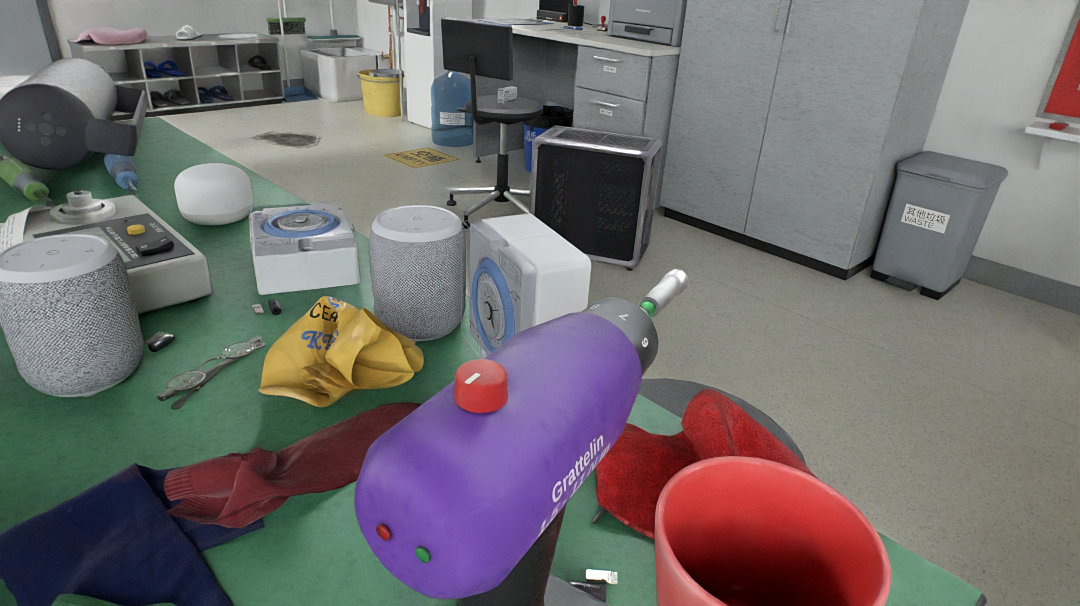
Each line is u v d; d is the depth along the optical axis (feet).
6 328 1.630
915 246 8.236
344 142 13.324
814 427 5.865
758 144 8.838
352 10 17.649
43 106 3.026
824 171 8.308
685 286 1.105
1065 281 8.142
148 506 1.407
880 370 6.756
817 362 6.831
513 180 11.693
